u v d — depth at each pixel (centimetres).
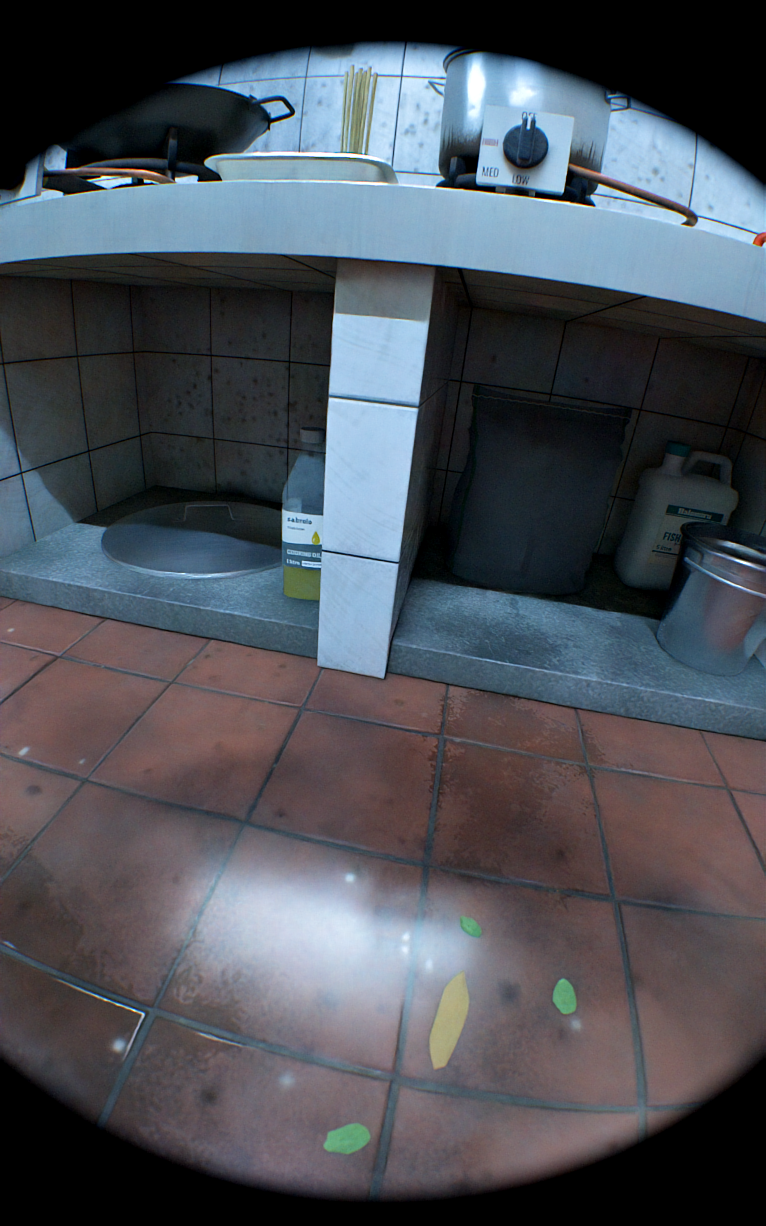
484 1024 38.3
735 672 77.8
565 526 90.5
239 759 61.4
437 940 44.4
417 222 46.4
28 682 69.3
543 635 83.5
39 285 82.0
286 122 89.4
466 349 106.5
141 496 125.0
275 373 115.7
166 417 125.4
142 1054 33.4
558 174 42.3
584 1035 37.8
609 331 99.2
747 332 58.1
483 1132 31.1
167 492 129.5
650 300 50.9
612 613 93.5
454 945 44.1
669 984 41.5
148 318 113.9
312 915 45.4
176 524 102.7
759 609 69.8
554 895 49.5
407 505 66.2
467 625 83.9
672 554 99.4
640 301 53.1
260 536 102.1
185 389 121.1
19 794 52.7
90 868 46.5
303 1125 30.8
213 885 46.8
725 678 77.4
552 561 94.3
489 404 90.6
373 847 52.8
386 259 48.6
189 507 111.8
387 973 41.4
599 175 43.8
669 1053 36.2
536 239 45.3
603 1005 40.1
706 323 59.4
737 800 62.5
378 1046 36.3
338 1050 35.7
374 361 56.7
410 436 60.1
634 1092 33.4
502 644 79.7
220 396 120.5
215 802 55.3
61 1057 31.7
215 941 42.2
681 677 76.4
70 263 63.5
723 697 72.6
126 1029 34.8
